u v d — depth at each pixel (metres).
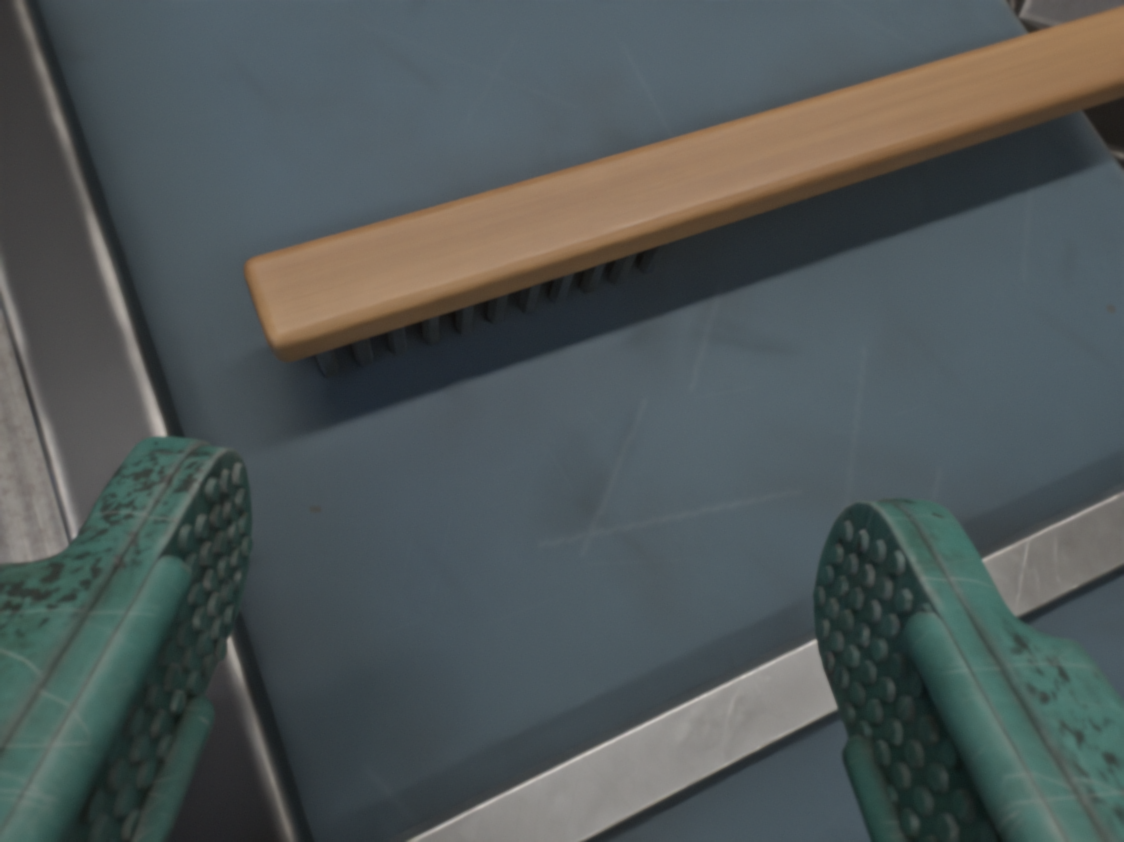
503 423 0.195
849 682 0.107
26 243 0.175
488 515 0.188
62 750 0.065
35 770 0.063
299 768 0.167
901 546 0.097
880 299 0.219
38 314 0.171
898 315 0.218
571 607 0.184
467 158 0.217
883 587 0.099
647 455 0.197
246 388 0.190
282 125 0.213
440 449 0.191
